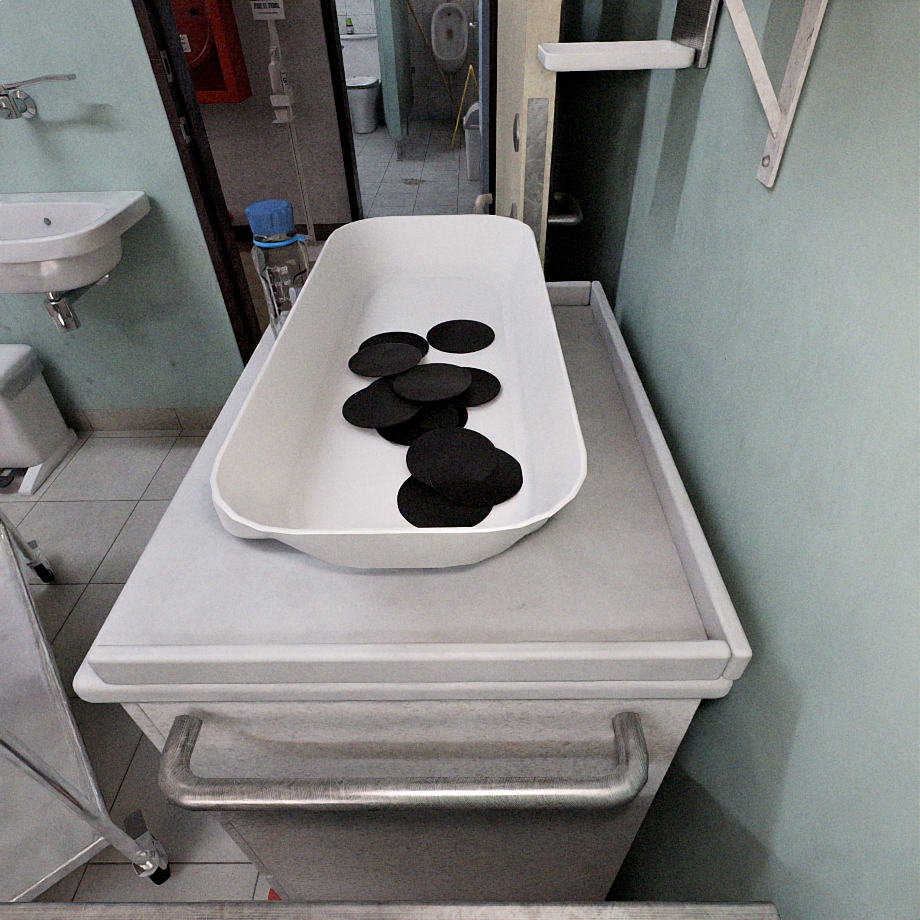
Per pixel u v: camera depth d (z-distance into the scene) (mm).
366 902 387
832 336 366
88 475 1993
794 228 407
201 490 570
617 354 691
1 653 1204
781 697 434
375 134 5917
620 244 888
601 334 776
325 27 2961
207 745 502
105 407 2116
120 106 1502
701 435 580
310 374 551
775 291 434
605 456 596
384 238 768
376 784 409
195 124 1585
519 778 412
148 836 1068
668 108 664
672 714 463
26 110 1495
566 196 957
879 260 322
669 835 696
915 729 301
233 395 697
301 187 3348
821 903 387
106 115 1515
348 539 349
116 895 1084
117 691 421
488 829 633
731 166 504
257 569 494
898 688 313
